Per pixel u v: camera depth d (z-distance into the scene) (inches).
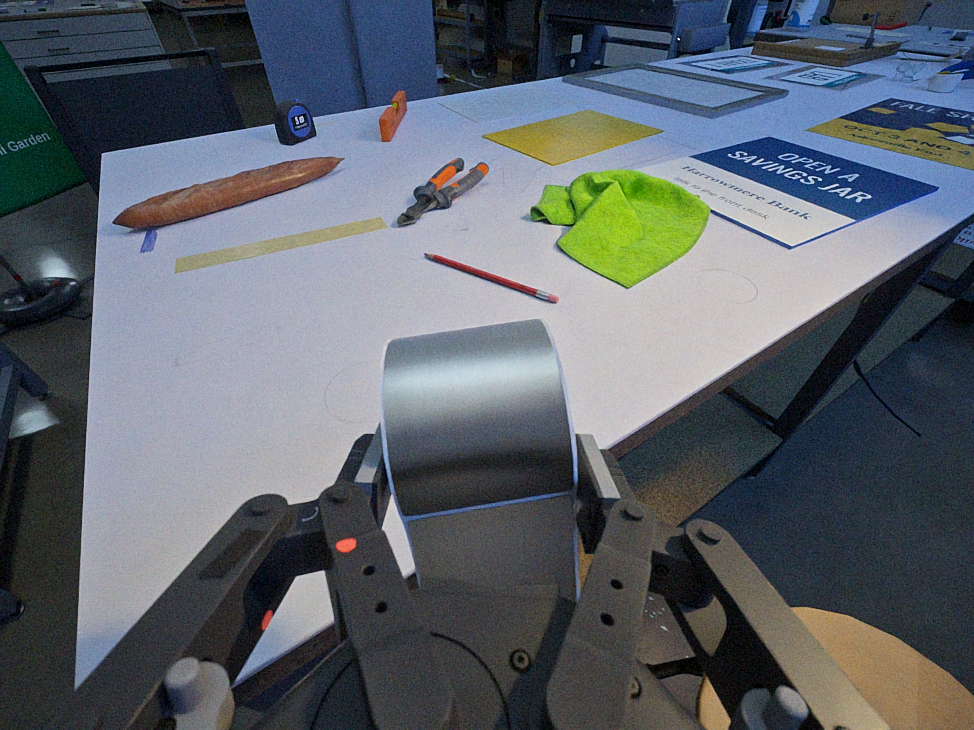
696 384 13.91
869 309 33.49
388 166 28.56
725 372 14.37
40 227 100.52
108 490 11.38
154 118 67.48
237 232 21.99
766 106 38.49
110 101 64.22
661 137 32.34
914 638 38.47
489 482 5.11
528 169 27.85
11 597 40.08
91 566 9.95
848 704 2.93
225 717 2.96
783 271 18.71
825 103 39.09
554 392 5.08
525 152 29.89
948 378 61.71
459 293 17.79
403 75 84.62
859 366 51.15
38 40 121.91
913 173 26.72
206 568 3.51
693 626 4.21
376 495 4.80
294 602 9.35
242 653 3.67
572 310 16.85
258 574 4.22
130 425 12.96
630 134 32.57
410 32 80.75
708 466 41.92
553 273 18.80
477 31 250.04
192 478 11.61
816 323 17.69
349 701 2.75
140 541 10.37
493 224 22.26
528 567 5.93
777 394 48.58
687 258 19.59
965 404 58.15
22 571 43.67
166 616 3.13
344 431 12.71
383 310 17.00
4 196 69.00
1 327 71.93
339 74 79.37
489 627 3.29
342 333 16.00
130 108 65.64
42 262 88.74
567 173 27.27
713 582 3.90
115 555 10.13
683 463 42.20
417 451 4.97
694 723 2.81
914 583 41.82
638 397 13.53
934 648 37.88
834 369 37.37
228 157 30.30
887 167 27.49
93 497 11.23
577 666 2.75
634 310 16.80
